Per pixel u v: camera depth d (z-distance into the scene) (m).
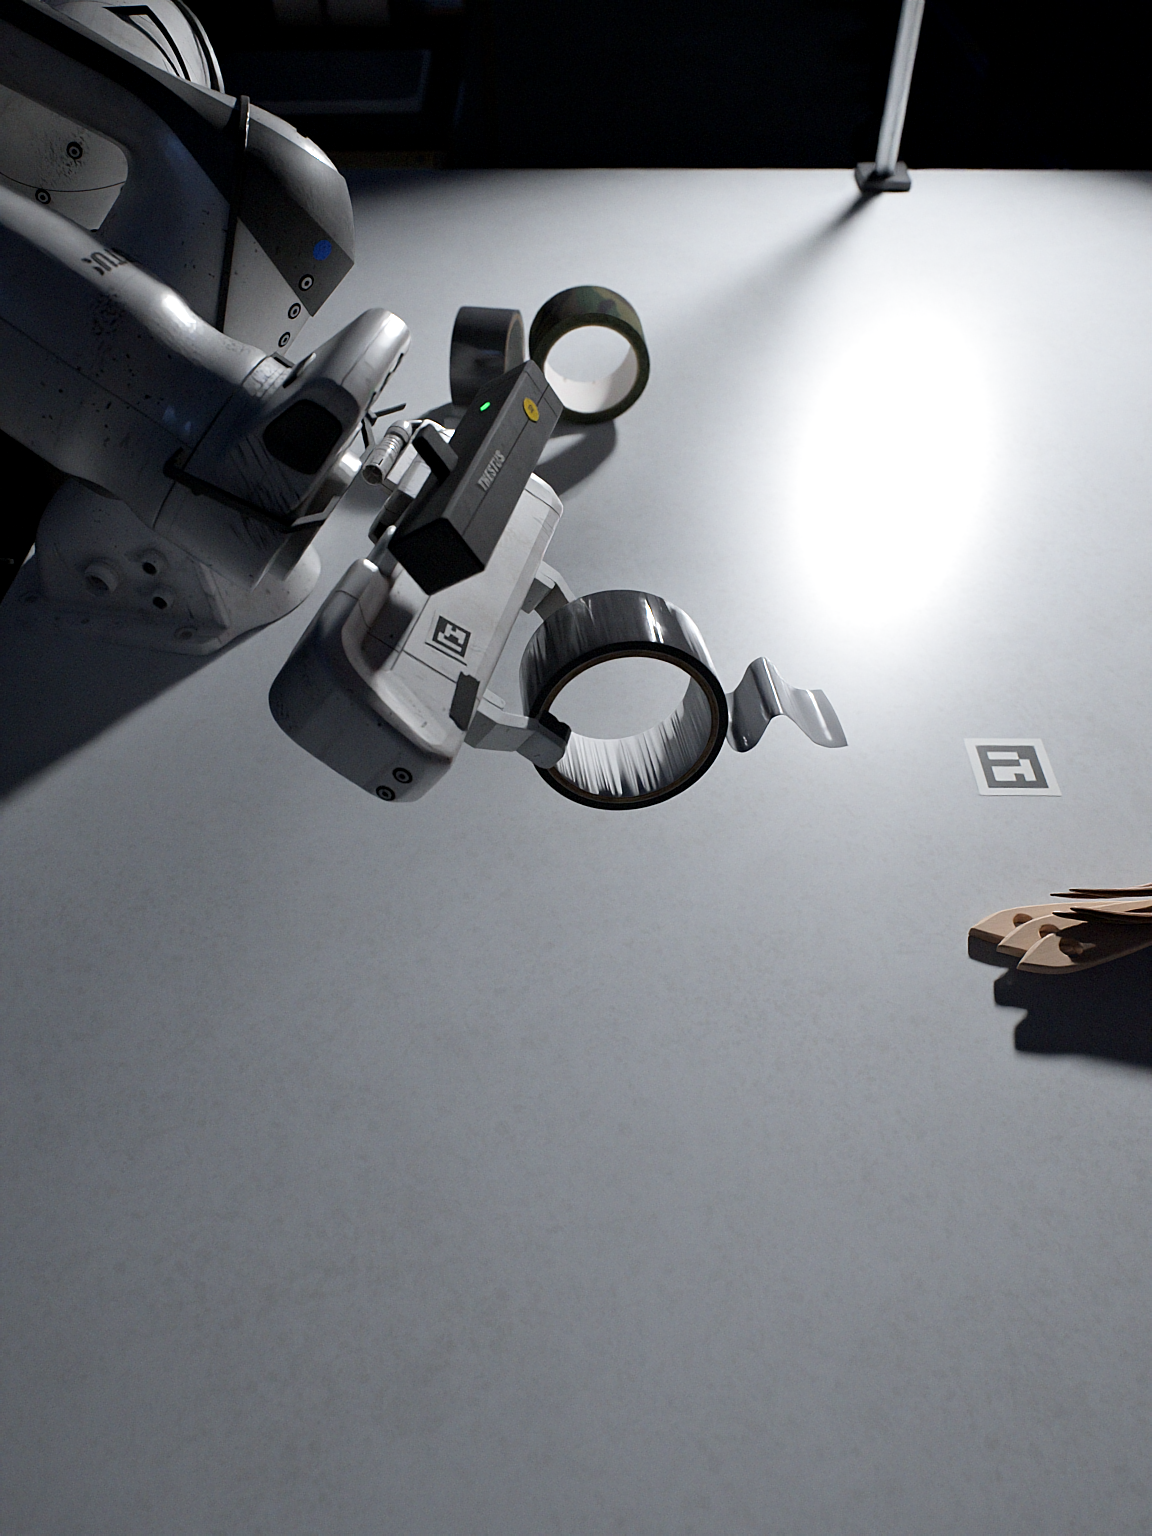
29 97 0.515
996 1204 0.587
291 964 0.687
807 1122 0.617
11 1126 0.618
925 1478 0.505
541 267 1.321
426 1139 0.612
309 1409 0.525
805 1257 0.570
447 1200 0.590
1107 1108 0.622
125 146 0.524
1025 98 2.640
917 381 1.143
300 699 0.469
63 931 0.703
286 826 0.759
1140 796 0.773
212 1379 0.534
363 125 1.777
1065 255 1.335
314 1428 0.520
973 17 3.666
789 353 1.183
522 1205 0.588
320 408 0.447
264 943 0.697
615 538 0.971
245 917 0.710
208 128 0.512
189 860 0.740
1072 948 0.675
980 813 0.763
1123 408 1.107
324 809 0.769
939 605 0.909
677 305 1.256
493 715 0.509
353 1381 0.533
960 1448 0.513
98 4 0.659
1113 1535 0.491
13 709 0.835
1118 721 0.821
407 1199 0.590
